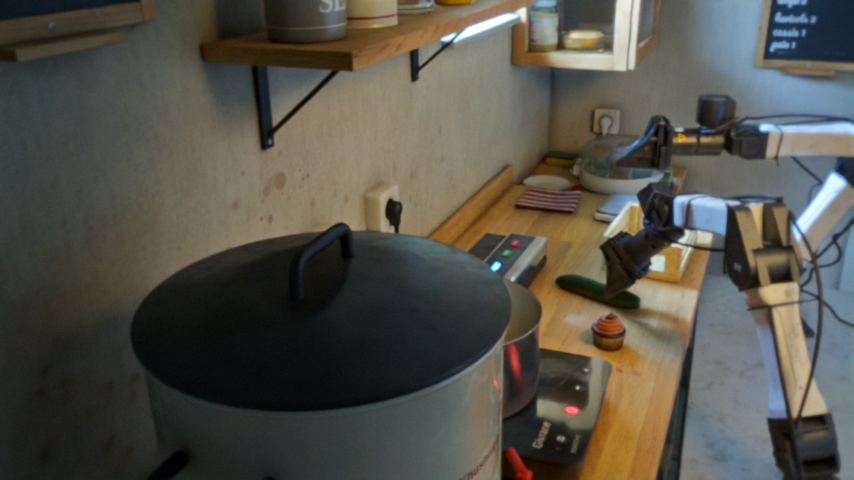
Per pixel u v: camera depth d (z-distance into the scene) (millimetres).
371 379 616
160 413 679
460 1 1370
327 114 1328
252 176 1154
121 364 957
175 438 668
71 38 776
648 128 1614
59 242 846
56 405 873
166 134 975
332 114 1344
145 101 935
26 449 844
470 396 675
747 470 1278
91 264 892
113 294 929
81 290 883
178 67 979
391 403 612
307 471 625
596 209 2052
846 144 1577
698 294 1671
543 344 1470
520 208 2147
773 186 2517
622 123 2635
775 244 1212
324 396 600
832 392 1479
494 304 731
